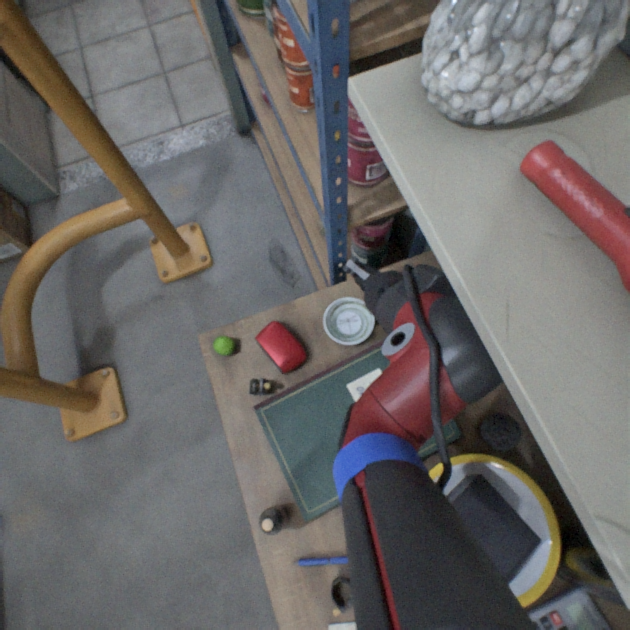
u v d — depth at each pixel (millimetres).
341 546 660
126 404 1551
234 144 1943
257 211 1803
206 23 1473
